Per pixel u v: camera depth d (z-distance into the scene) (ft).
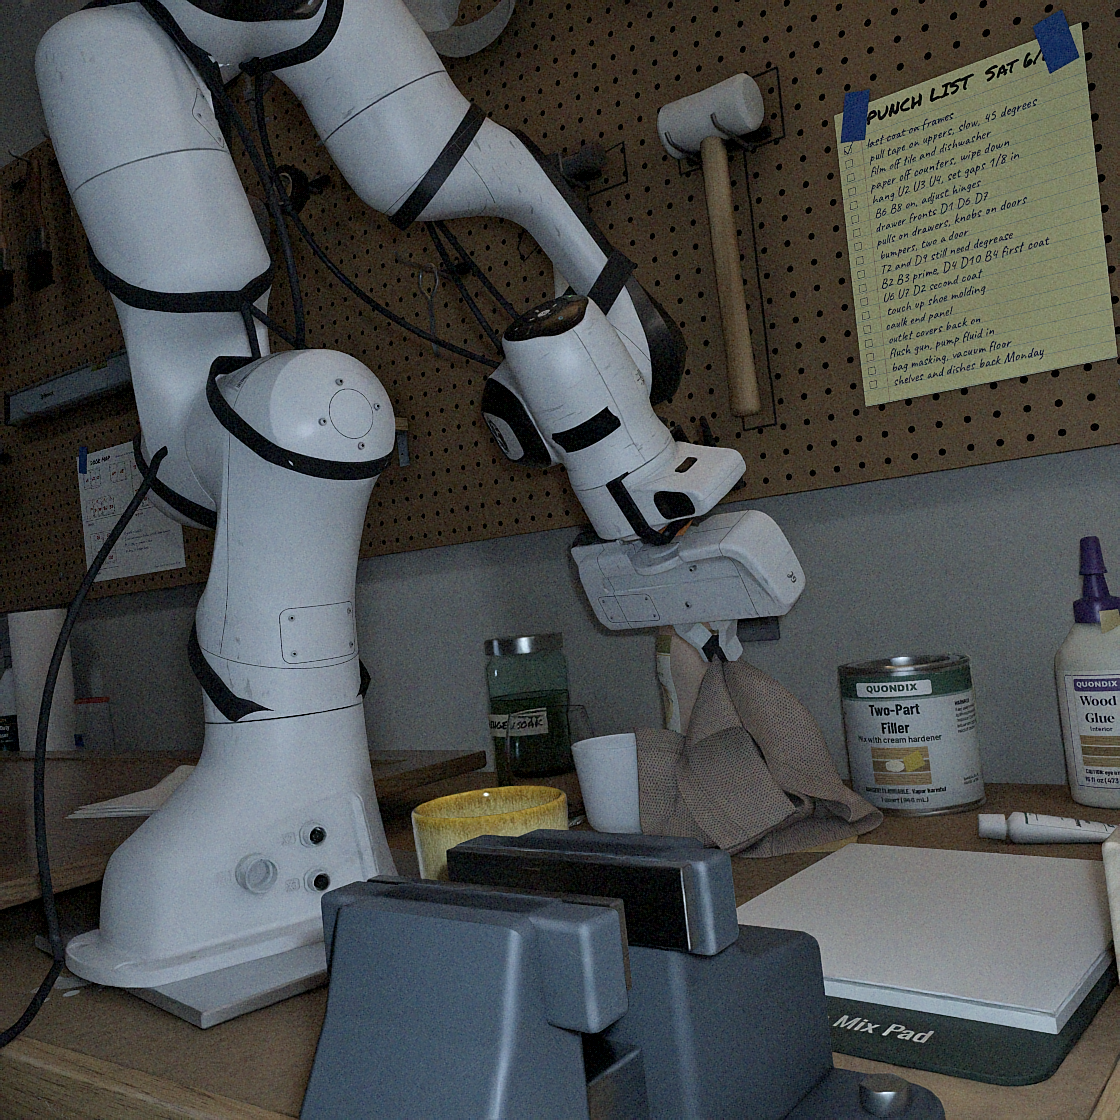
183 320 2.457
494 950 0.989
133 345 2.483
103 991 2.245
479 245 4.348
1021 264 3.137
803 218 3.528
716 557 2.704
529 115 4.172
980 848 2.608
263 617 2.421
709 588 2.812
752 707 2.966
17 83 6.526
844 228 3.448
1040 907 2.006
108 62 2.315
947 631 3.389
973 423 3.237
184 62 2.457
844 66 3.428
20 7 6.463
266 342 2.708
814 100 3.490
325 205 4.873
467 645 4.585
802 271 3.537
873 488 3.510
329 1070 1.063
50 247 6.246
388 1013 1.047
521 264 4.225
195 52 2.352
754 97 3.493
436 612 4.683
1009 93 3.139
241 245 2.444
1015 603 3.266
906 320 3.338
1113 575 3.106
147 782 4.078
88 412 6.092
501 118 4.254
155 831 2.347
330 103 2.650
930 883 2.215
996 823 2.615
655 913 1.146
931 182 3.278
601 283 2.925
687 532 2.918
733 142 3.634
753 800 2.778
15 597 6.657
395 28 2.628
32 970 2.449
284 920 2.339
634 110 3.891
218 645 2.450
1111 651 2.839
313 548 2.420
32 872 2.586
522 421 2.803
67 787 4.190
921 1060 1.523
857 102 3.402
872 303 3.399
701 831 2.791
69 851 2.796
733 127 3.487
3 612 6.918
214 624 2.454
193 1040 1.921
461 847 1.328
